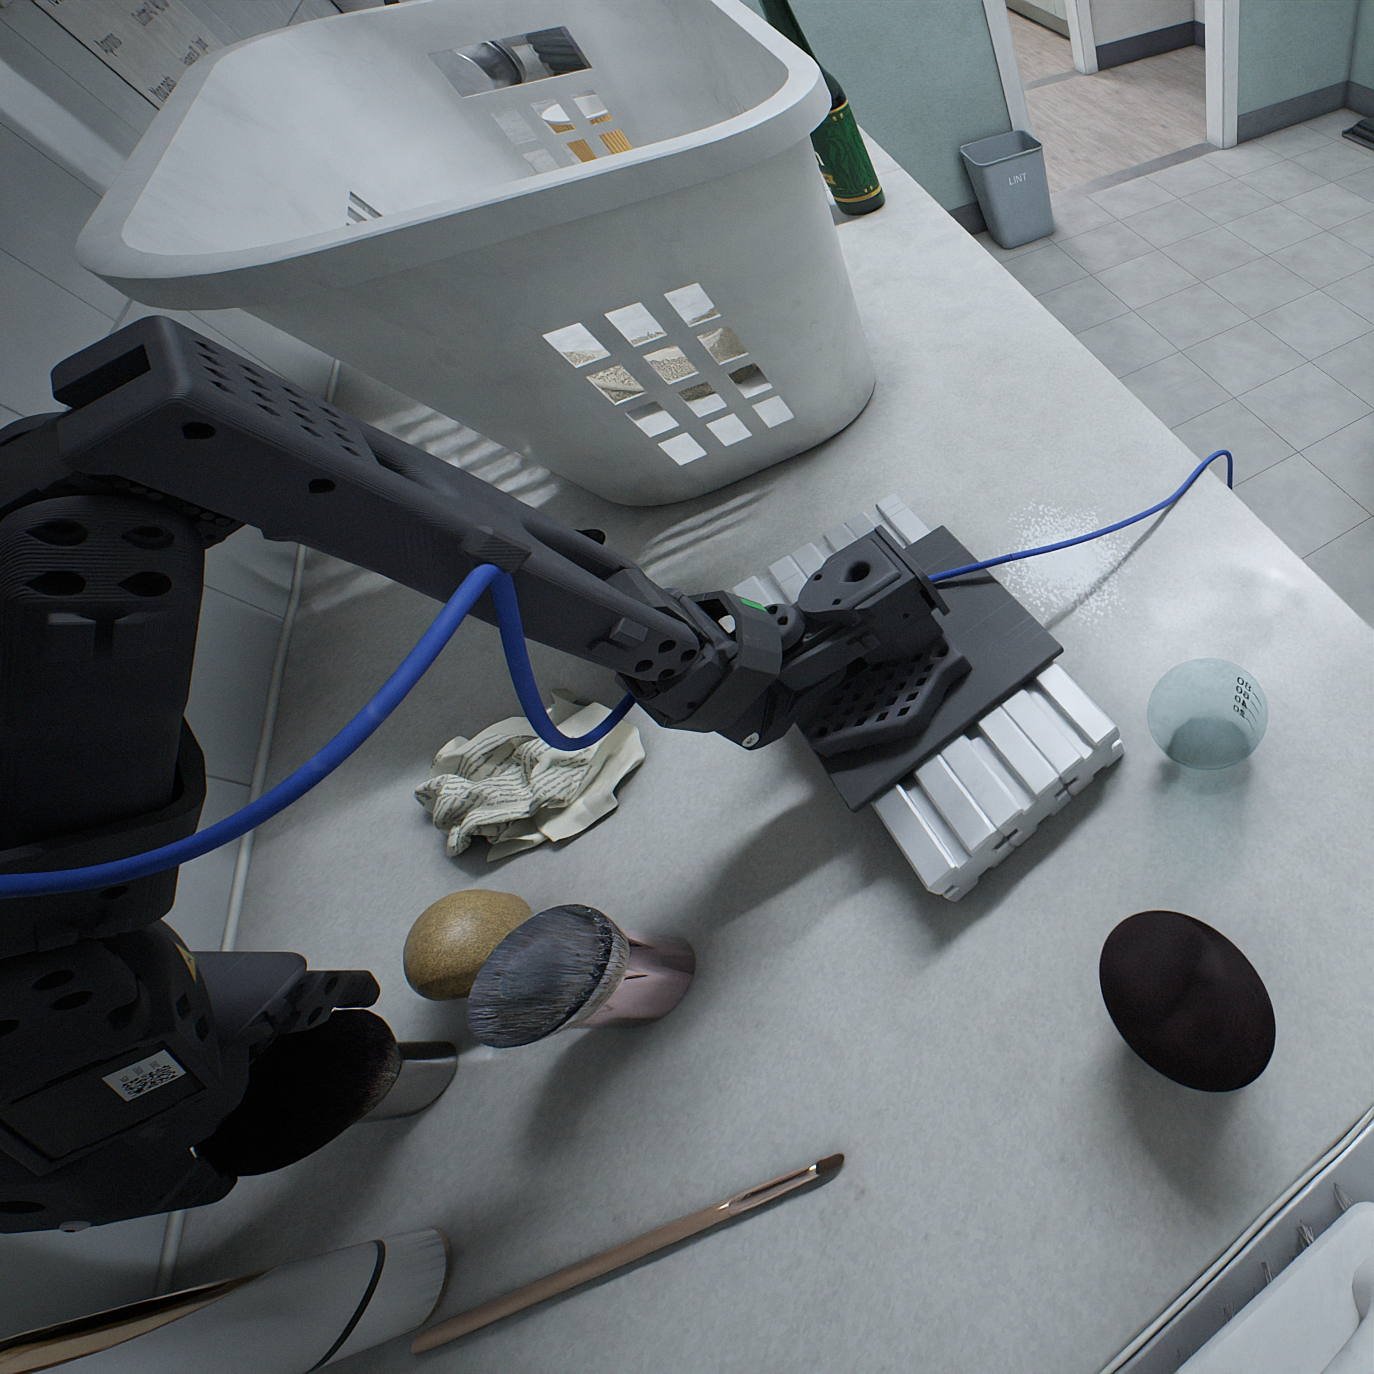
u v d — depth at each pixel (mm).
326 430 166
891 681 347
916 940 331
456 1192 281
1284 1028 303
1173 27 3740
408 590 480
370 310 330
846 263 734
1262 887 338
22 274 431
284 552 495
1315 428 1871
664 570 481
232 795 381
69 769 151
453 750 387
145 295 293
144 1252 268
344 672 441
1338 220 2570
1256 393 1973
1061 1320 252
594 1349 252
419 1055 295
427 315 343
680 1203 276
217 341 543
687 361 592
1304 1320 225
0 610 131
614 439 448
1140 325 2208
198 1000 206
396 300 331
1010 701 363
